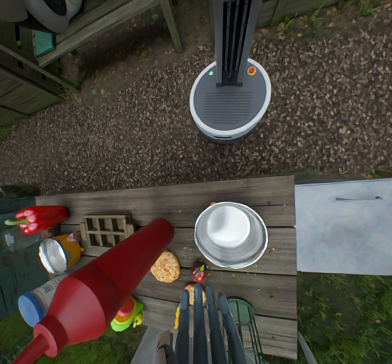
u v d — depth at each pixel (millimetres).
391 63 669
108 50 1127
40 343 83
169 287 302
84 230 325
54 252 369
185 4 924
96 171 1275
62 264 363
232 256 224
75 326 94
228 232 247
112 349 1464
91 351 1511
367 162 737
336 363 864
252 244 218
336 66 736
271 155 870
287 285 235
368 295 786
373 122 713
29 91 1138
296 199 380
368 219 338
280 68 812
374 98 703
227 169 952
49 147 1436
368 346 783
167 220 287
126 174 1181
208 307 146
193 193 266
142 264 166
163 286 306
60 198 375
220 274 267
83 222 331
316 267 380
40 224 293
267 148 872
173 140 1039
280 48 799
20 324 1864
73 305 99
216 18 368
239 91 653
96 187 1288
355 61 710
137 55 1058
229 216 244
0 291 506
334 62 737
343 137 757
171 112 1024
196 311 146
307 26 752
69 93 1276
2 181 1784
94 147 1256
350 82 726
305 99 792
